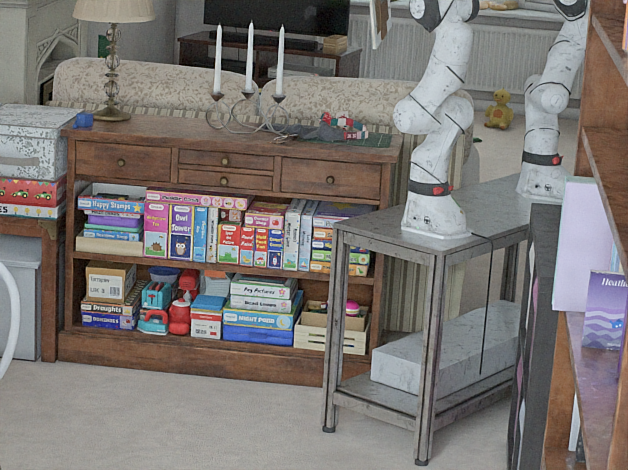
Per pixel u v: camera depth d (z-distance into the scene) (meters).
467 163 5.672
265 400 4.888
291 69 9.248
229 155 4.874
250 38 4.941
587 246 3.222
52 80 6.574
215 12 9.523
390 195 5.004
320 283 5.286
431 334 4.345
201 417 4.714
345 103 5.323
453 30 4.268
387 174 4.839
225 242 4.973
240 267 4.970
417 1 4.267
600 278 2.999
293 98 5.349
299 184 4.876
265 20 9.423
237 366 5.034
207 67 9.388
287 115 4.984
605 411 2.702
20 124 4.909
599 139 3.108
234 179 4.893
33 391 4.819
